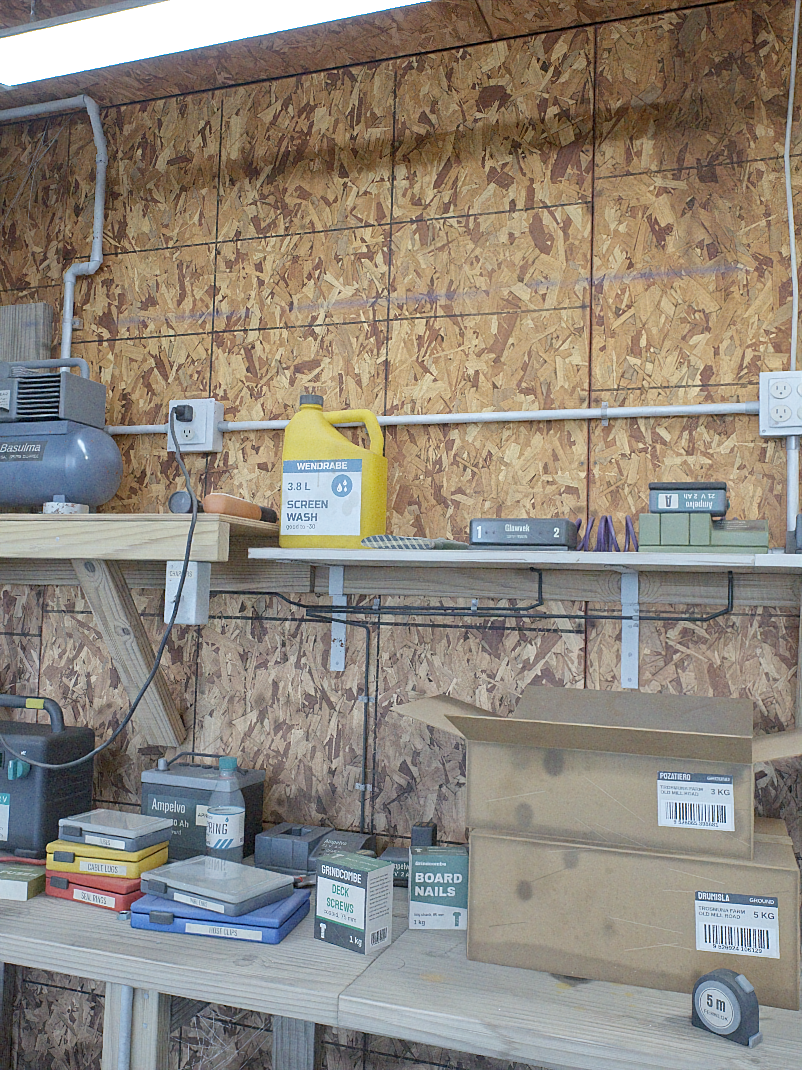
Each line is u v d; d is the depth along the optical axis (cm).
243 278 204.0
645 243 175.9
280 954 132.6
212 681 199.1
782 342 166.6
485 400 183.9
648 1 175.2
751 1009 109.7
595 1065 108.8
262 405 200.1
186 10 145.5
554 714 161.4
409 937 140.7
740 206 170.8
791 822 160.3
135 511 208.7
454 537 183.9
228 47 194.2
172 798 178.6
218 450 200.8
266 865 171.0
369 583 186.7
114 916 145.9
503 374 183.1
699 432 170.2
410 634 185.4
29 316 217.9
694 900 123.5
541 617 176.1
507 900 131.2
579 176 181.1
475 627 181.1
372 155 196.0
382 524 172.1
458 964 130.9
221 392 203.7
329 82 200.7
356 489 167.4
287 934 139.8
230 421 200.4
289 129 203.0
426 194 191.3
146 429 206.1
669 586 167.8
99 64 161.0
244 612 197.8
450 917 144.7
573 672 174.3
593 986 124.8
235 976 124.7
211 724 198.4
